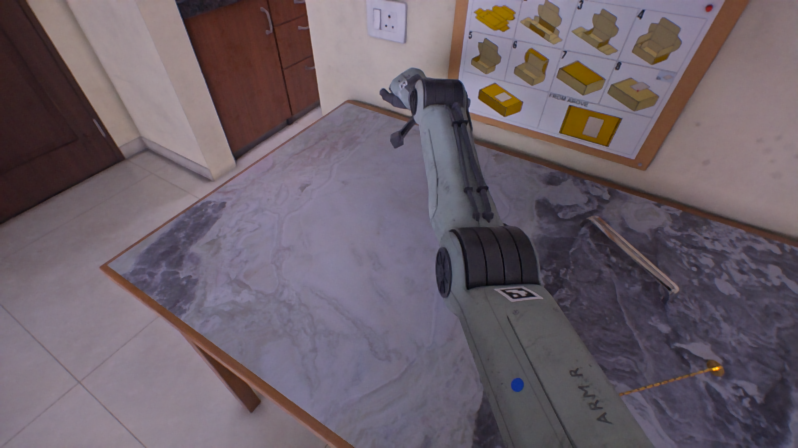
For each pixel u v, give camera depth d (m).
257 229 0.729
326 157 0.897
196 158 1.968
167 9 1.501
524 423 0.237
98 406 1.211
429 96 0.517
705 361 0.546
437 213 0.436
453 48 0.848
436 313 0.600
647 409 0.500
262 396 1.235
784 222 0.723
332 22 0.991
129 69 1.755
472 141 0.497
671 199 0.809
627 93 0.719
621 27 0.661
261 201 0.786
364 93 1.083
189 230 0.727
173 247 0.696
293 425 1.174
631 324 0.588
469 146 0.464
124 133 2.098
